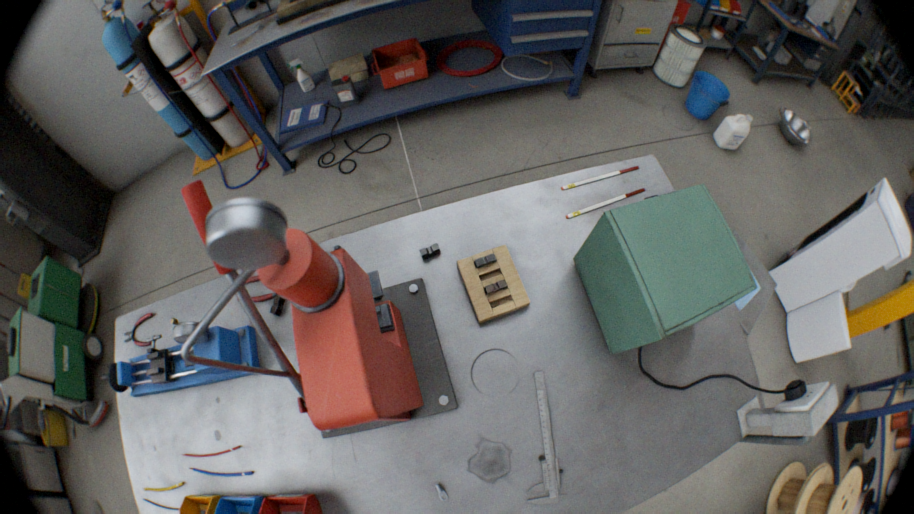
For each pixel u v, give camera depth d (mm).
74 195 1605
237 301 648
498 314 589
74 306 1291
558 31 1448
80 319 1434
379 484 505
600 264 515
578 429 524
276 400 567
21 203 877
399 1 1136
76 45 769
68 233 1441
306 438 538
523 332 596
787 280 1273
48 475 779
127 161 1823
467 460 517
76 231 1625
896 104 1757
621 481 479
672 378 540
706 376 532
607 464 494
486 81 1779
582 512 464
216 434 538
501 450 520
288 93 1885
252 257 215
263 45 1067
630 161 725
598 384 550
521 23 1369
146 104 1537
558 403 544
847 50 1551
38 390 742
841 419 891
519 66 1825
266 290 654
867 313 914
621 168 718
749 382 513
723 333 560
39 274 1023
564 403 543
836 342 898
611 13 1497
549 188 705
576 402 542
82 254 1710
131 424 533
